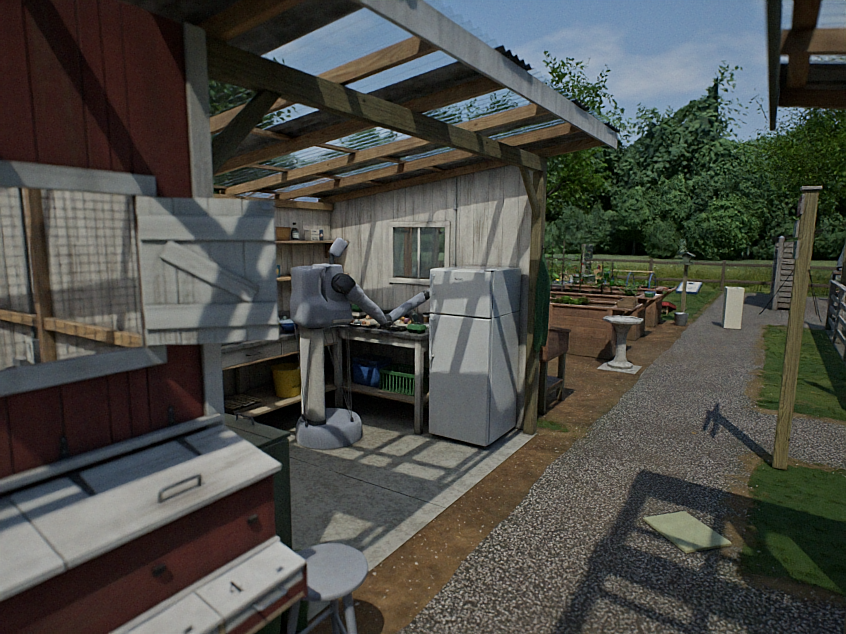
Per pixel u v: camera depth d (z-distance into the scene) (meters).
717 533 3.102
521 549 2.955
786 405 3.939
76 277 2.322
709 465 4.074
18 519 1.296
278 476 2.479
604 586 2.646
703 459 4.184
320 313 4.147
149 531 1.405
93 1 1.453
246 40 2.049
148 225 1.586
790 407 3.927
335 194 5.762
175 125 1.681
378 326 4.802
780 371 7.014
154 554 1.423
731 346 8.619
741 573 2.757
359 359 5.150
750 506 3.450
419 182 5.028
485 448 4.353
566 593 2.592
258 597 1.555
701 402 5.646
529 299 4.516
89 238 2.222
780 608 2.500
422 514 3.309
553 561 2.847
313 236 5.287
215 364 1.863
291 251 5.280
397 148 3.648
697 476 3.883
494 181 4.633
